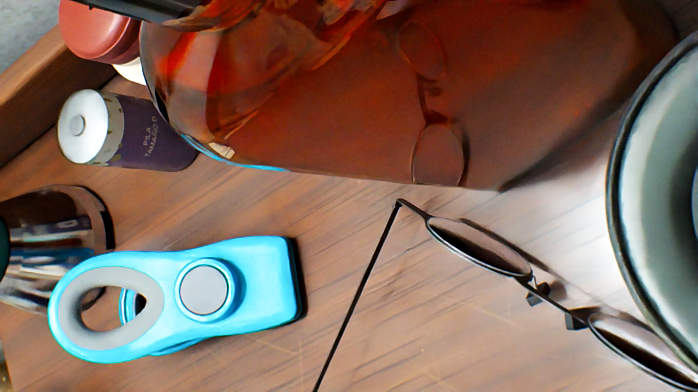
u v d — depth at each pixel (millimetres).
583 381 278
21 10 400
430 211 319
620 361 272
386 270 326
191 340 362
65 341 341
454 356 305
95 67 417
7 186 472
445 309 309
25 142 459
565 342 283
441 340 309
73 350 340
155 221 401
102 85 438
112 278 350
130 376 396
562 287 286
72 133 352
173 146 377
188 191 392
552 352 285
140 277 349
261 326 337
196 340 362
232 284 336
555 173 293
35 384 434
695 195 202
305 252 349
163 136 371
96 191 429
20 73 406
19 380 441
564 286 286
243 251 346
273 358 350
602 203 283
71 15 287
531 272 280
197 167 391
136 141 358
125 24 276
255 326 338
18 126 440
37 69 401
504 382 293
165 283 347
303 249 350
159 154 373
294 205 356
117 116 350
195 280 339
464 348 303
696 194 202
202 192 387
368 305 328
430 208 319
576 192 288
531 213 296
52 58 396
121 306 397
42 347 435
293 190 357
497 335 297
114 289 411
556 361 284
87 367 413
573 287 284
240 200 373
